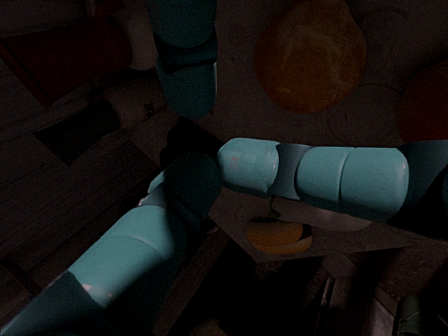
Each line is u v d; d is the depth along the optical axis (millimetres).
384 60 185
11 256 632
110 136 509
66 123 278
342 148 57
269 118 285
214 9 54
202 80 72
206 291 3989
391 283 1560
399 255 1375
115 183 885
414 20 162
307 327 2890
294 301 2688
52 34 173
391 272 1498
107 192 892
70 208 715
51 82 172
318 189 56
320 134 257
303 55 165
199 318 3667
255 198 406
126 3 206
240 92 286
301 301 2575
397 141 215
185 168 68
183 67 66
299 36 163
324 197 56
